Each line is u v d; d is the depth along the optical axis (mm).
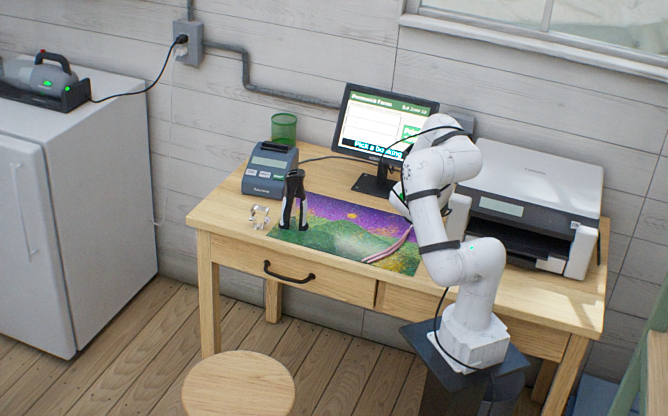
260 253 1884
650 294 2176
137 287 2691
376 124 1979
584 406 2183
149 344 2523
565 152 2048
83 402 2260
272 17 2147
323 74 2186
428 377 1650
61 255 2187
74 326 2345
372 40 2079
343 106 2004
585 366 2391
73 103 2138
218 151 2462
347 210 1987
